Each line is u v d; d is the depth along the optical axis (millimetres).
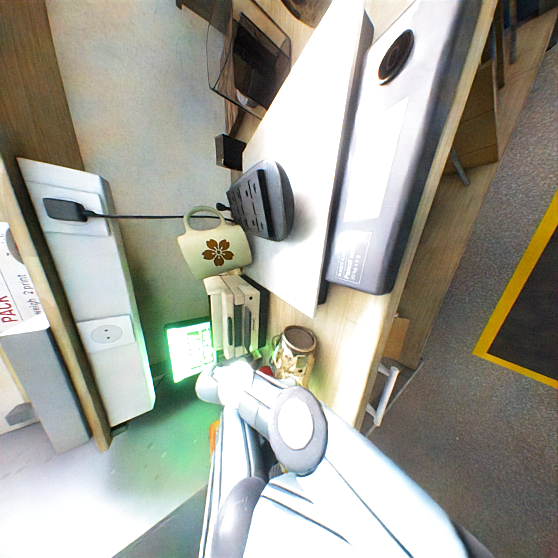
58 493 367
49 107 319
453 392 714
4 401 459
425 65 90
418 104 93
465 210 538
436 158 114
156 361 658
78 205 271
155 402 575
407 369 710
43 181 262
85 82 392
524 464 573
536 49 414
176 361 526
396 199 106
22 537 309
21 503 349
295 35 228
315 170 156
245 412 63
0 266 376
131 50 418
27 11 280
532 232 523
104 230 308
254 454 55
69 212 265
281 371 211
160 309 613
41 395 305
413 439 867
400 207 105
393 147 105
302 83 163
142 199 502
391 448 975
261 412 60
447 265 584
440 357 740
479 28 96
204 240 266
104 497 366
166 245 568
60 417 330
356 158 127
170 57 458
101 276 329
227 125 480
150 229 532
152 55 439
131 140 458
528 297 535
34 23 296
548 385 521
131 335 379
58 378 312
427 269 633
